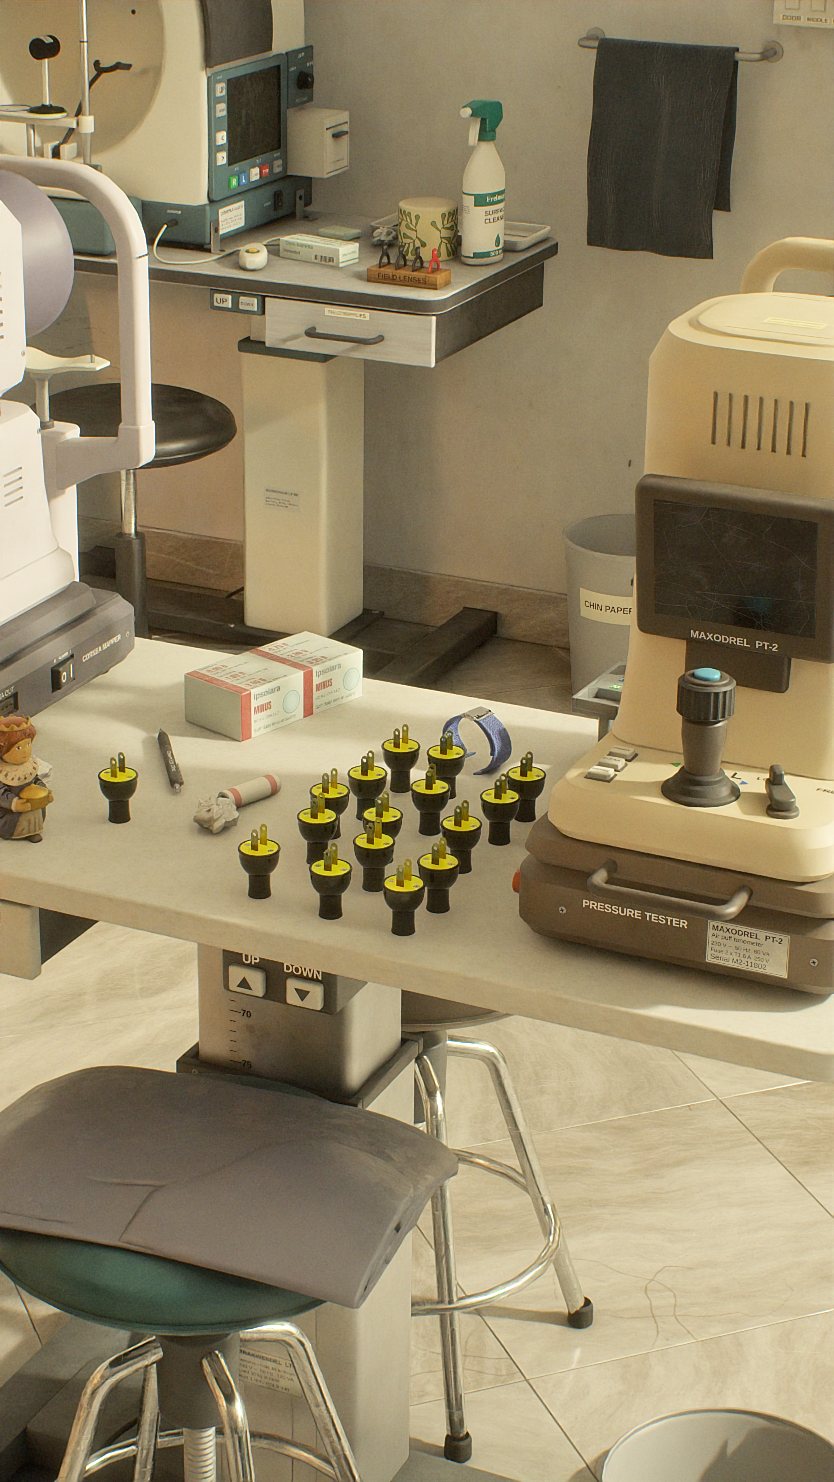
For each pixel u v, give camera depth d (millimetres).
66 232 2482
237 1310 2093
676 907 1950
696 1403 2818
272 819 2299
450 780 2336
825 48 4320
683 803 1989
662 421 2037
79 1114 2260
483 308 4325
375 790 2281
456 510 4879
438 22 4577
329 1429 2377
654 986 2029
